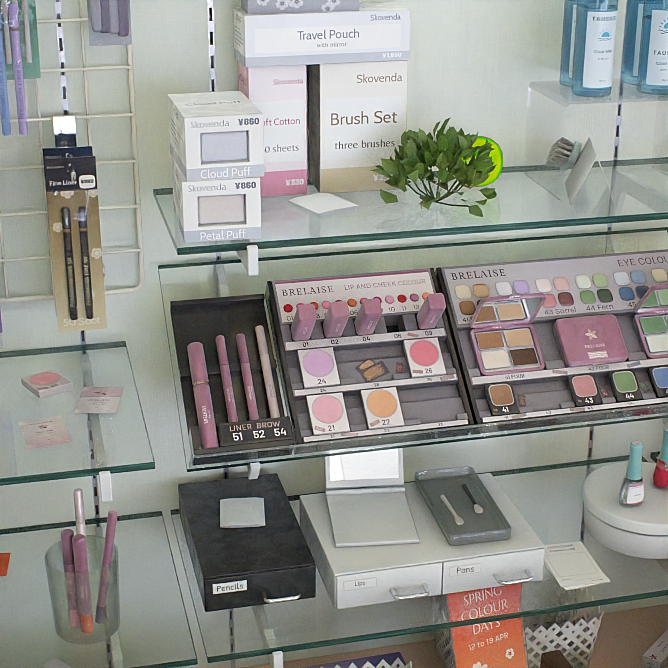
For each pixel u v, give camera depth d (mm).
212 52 1342
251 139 1182
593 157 1312
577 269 1449
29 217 1361
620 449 1660
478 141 1370
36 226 1367
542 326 1412
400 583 1342
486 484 1500
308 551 1363
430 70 1406
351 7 1293
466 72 1417
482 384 1357
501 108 1443
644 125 1494
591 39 1295
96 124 1341
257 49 1280
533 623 1734
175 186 1257
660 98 1486
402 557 1352
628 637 1707
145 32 1318
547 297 1421
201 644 1618
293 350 1342
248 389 1320
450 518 1428
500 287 1418
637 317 1428
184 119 1159
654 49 1316
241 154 1188
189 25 1326
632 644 1692
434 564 1344
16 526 1494
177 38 1328
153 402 1476
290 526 1411
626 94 1473
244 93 1321
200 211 1199
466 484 1500
